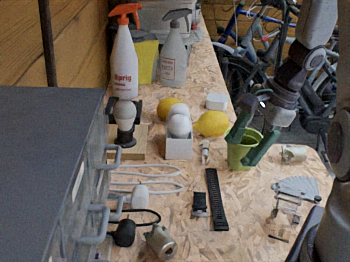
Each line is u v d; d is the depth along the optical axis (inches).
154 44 55.32
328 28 24.57
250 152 29.44
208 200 34.93
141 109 48.80
